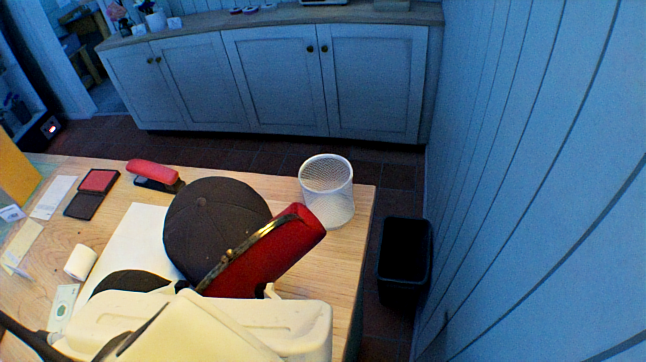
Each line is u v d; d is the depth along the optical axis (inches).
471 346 17.93
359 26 53.09
